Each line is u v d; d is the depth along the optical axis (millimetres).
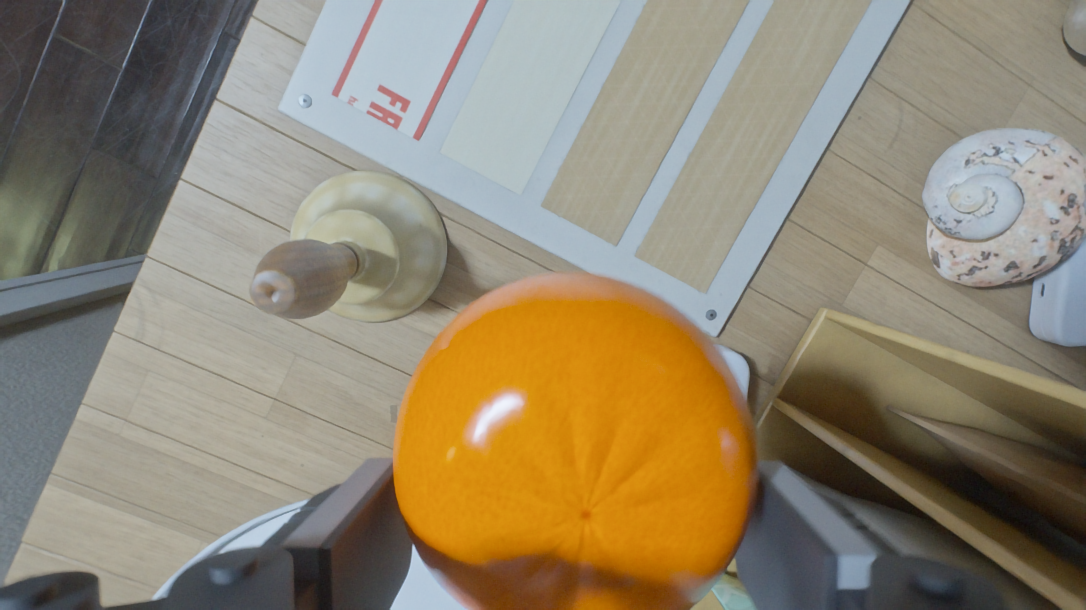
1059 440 346
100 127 1098
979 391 311
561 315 82
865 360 355
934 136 341
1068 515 266
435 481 79
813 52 318
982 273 337
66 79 1077
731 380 86
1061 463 292
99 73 1081
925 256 355
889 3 318
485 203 314
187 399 322
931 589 60
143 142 1111
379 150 303
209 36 1090
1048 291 356
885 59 330
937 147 343
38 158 1096
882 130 337
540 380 76
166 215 303
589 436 75
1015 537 257
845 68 322
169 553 337
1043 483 269
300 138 303
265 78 296
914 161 343
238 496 335
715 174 324
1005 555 199
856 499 328
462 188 311
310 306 176
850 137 336
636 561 77
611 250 327
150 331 313
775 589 86
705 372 82
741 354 354
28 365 570
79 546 331
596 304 84
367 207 276
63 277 746
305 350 324
